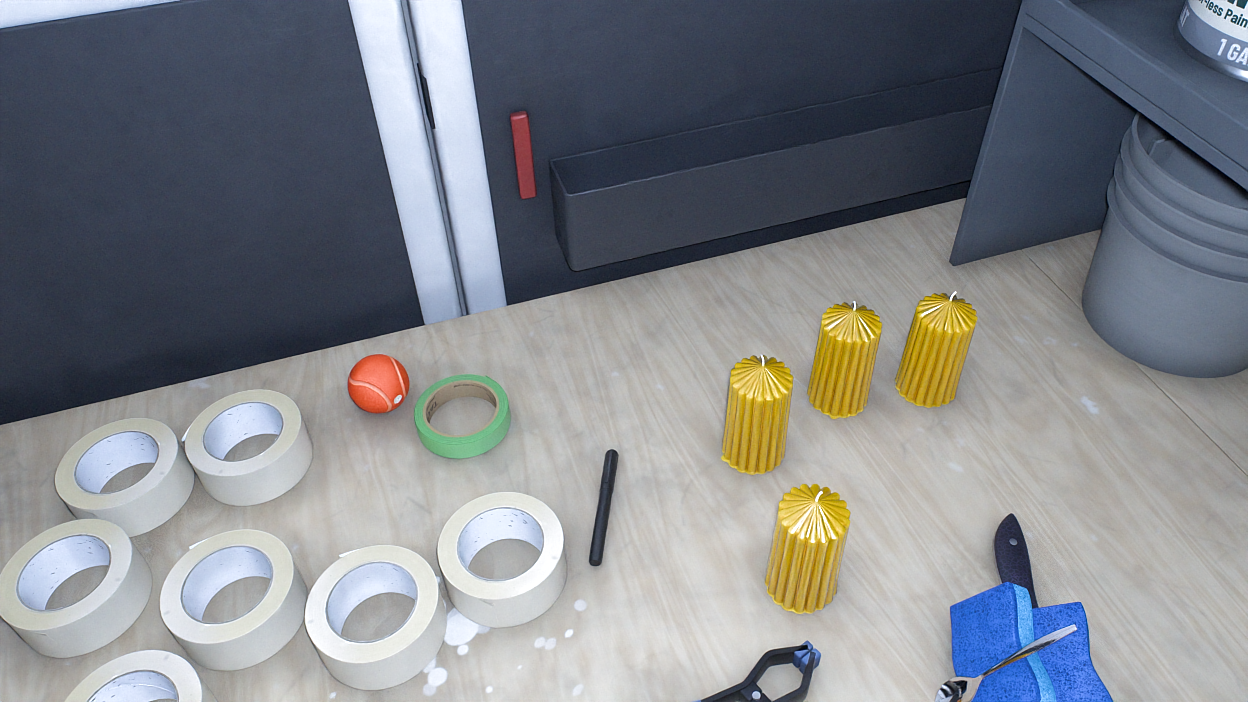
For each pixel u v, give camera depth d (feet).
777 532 2.723
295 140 3.199
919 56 3.808
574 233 3.526
